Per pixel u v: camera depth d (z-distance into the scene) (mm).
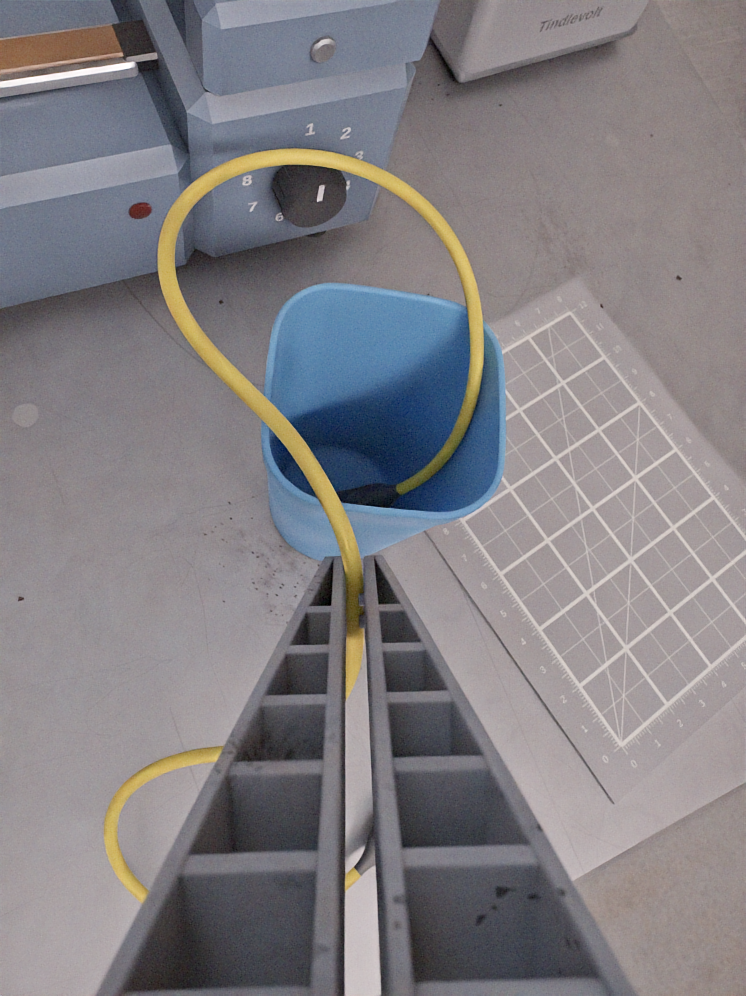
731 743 282
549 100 366
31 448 266
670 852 1157
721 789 276
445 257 326
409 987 60
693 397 328
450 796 88
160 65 237
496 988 60
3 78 223
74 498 264
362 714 260
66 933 224
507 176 347
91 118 232
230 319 297
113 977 61
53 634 249
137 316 290
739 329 345
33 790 234
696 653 288
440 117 350
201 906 73
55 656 247
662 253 350
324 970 61
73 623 251
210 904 73
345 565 147
